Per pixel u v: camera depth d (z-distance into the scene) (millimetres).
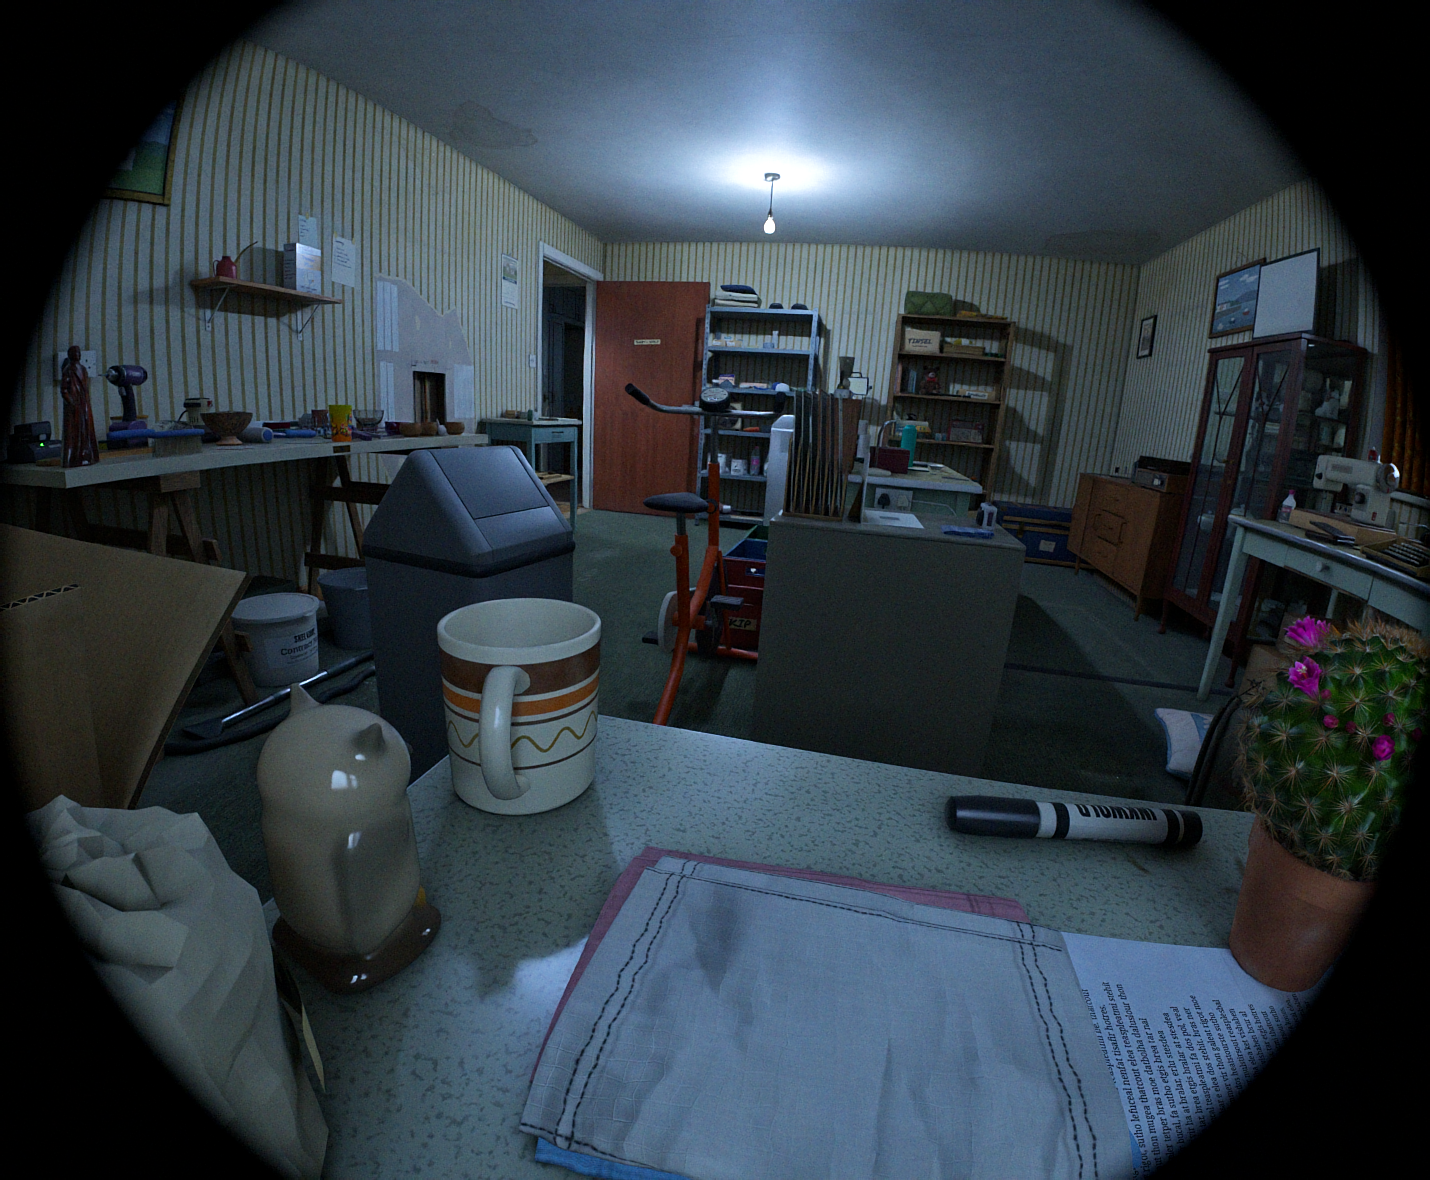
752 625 2654
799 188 3838
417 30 2109
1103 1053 195
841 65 2330
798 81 2495
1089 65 2038
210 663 2016
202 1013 100
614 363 5585
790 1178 146
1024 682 2506
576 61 2405
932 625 1488
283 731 200
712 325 5465
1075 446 5033
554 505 1580
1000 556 1414
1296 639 221
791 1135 156
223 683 2017
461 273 3635
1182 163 2689
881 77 2392
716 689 2270
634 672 2370
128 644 309
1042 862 300
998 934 234
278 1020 132
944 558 1444
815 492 1567
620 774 357
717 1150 151
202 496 2254
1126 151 2706
